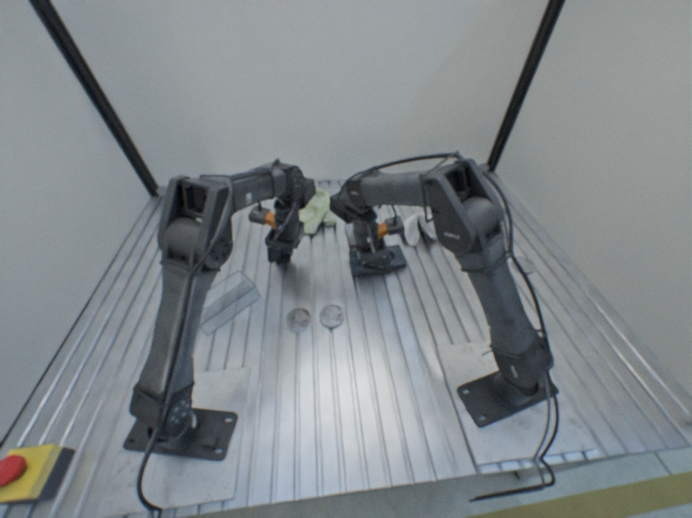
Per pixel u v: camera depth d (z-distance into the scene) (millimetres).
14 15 622
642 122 607
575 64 748
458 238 415
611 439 518
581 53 729
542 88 860
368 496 1049
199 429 519
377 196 542
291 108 907
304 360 624
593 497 1039
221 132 937
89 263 755
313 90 876
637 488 1055
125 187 918
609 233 696
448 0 756
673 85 550
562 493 1048
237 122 920
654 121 585
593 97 707
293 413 553
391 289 751
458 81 902
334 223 927
